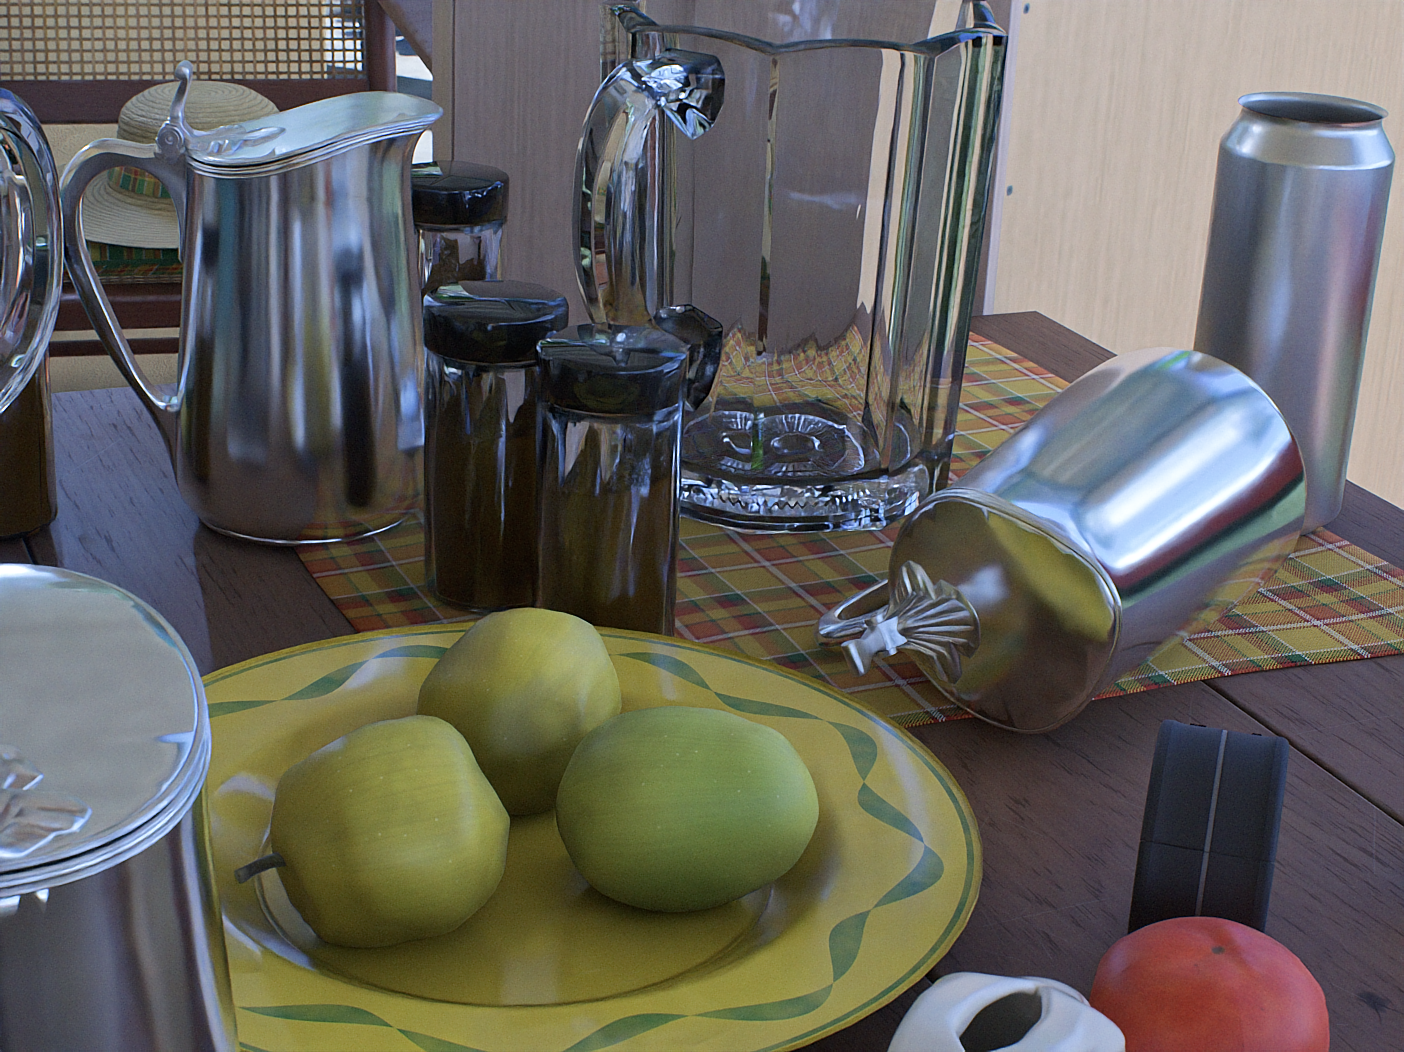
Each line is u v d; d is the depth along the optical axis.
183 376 0.888
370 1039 0.562
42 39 2.706
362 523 0.890
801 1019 0.577
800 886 0.651
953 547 0.758
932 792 0.688
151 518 0.915
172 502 0.932
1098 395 0.808
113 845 0.395
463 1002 0.603
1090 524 0.743
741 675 0.756
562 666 0.680
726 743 0.631
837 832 0.668
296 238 0.848
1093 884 0.685
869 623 0.787
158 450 0.985
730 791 0.623
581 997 0.607
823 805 0.684
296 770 0.617
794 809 0.629
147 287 2.365
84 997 0.399
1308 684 0.821
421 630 0.775
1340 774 0.759
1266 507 0.807
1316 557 0.928
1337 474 0.937
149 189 2.414
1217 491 0.787
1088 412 0.795
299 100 2.772
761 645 0.828
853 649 0.767
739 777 0.625
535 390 0.778
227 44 3.228
